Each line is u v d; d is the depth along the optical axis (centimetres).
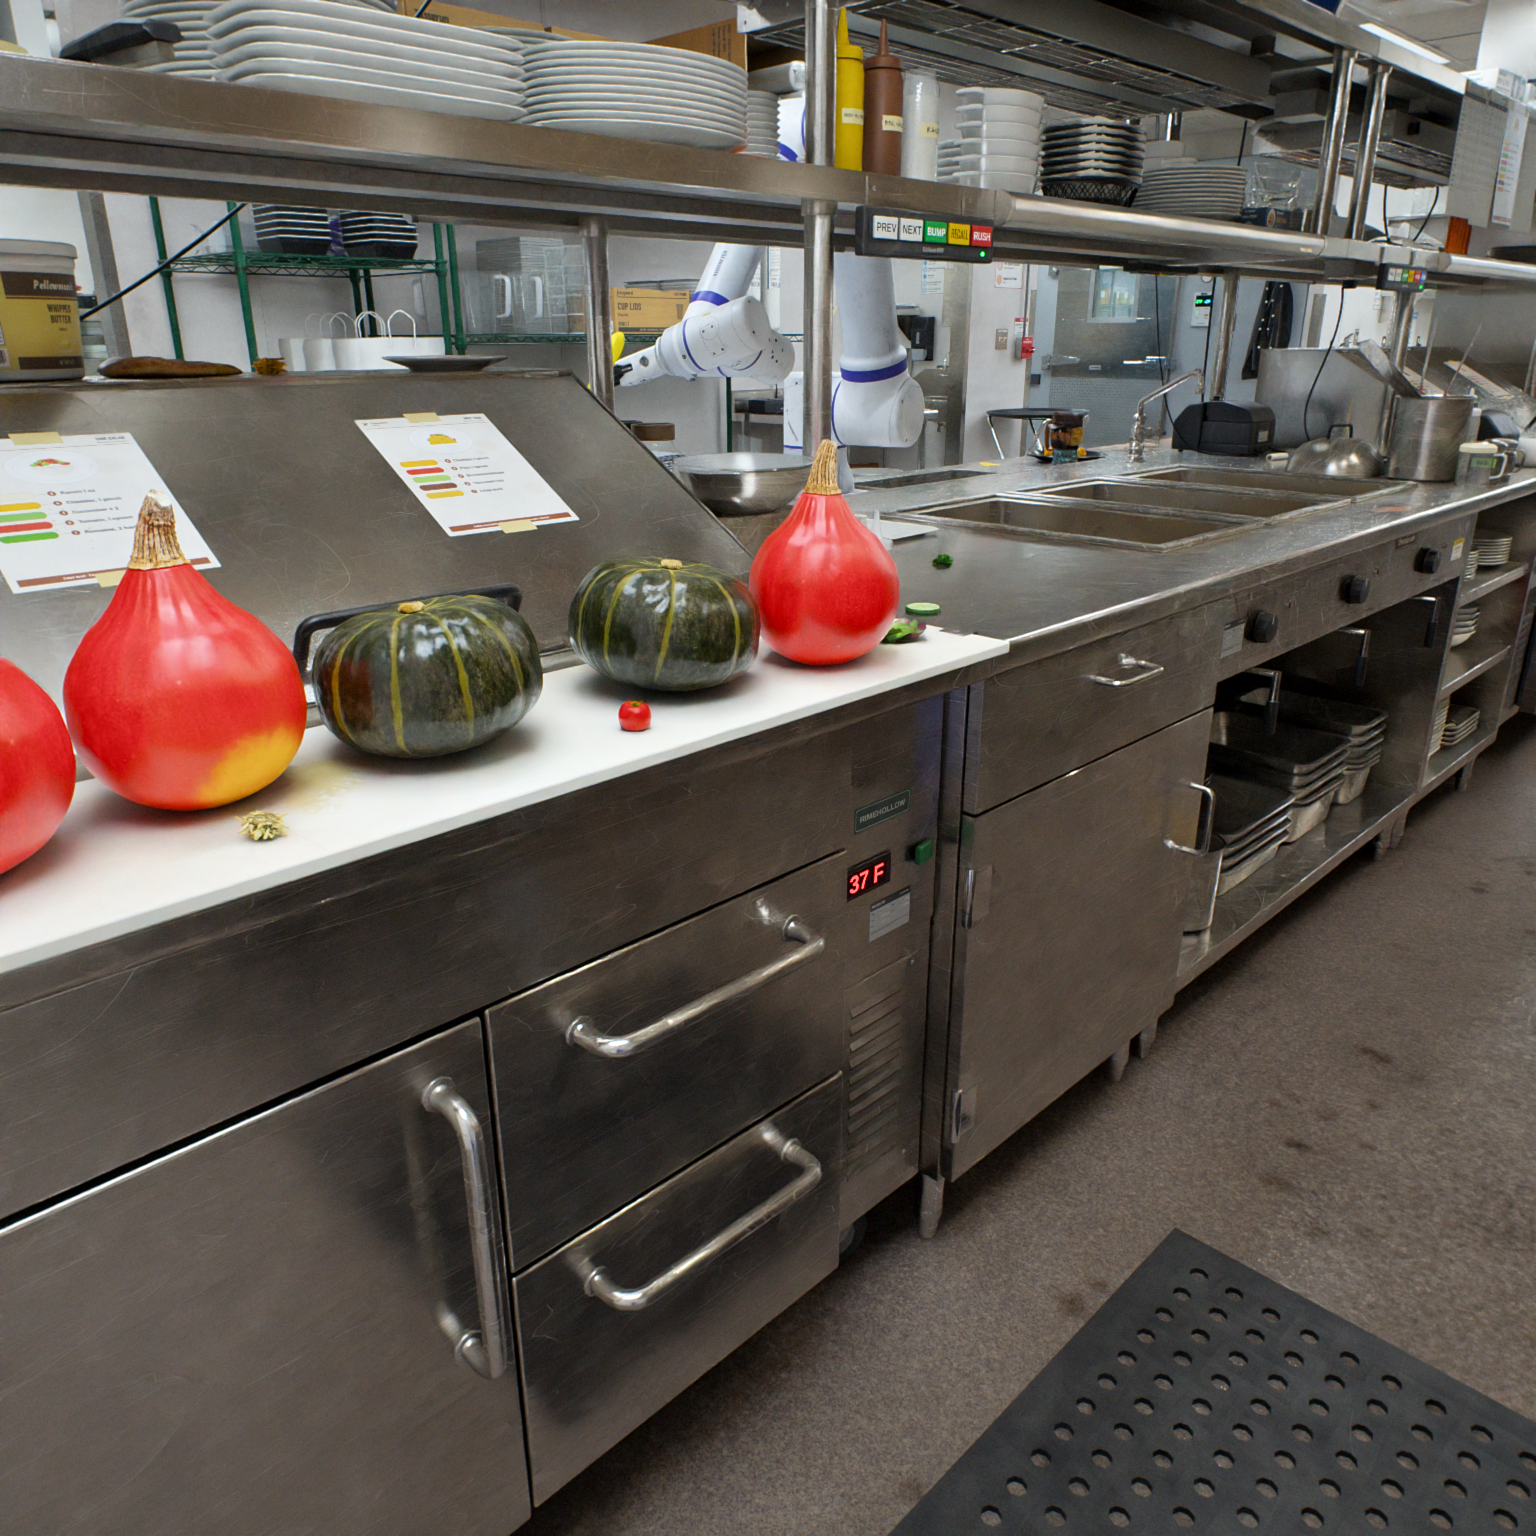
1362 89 310.9
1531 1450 136.6
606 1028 103.9
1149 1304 157.4
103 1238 75.3
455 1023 92.0
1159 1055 213.2
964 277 655.3
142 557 77.8
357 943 83.7
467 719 86.7
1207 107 264.4
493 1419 105.1
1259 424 332.2
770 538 114.7
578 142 125.4
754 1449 138.0
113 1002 72.4
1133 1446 137.3
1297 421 353.9
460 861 88.2
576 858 96.3
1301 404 351.9
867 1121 147.1
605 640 102.7
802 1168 126.4
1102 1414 141.3
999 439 712.3
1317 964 243.9
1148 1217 174.1
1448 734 311.4
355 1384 92.9
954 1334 153.8
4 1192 70.6
